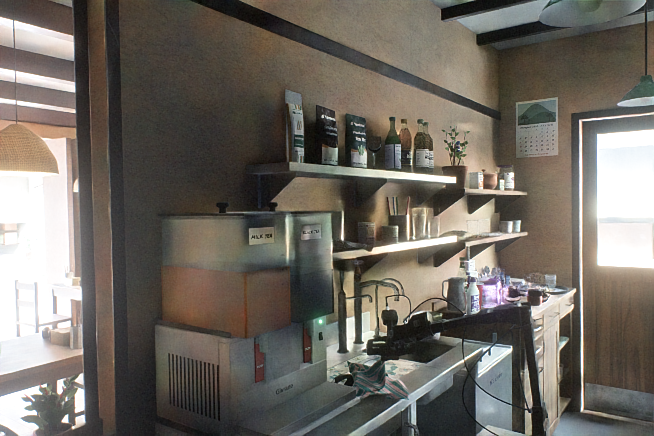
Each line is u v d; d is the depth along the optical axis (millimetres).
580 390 3765
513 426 2757
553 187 3823
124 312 1435
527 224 3940
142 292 1492
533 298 3081
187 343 1365
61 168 6530
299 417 1313
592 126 3695
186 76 1617
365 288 2467
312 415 1350
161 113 1543
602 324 3708
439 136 3146
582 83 3688
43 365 2618
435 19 3097
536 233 3904
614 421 3590
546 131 3836
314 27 2143
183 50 1607
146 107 1502
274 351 1404
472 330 2872
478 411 2166
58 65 4368
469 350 2107
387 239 2362
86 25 1512
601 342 3715
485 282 3077
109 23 1398
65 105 5571
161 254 1544
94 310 1533
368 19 2485
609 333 3684
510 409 2586
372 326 2519
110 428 1511
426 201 3002
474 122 3619
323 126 2004
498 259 4041
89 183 1520
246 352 1319
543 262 3881
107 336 1505
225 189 1749
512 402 2756
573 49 3715
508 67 3986
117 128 1417
